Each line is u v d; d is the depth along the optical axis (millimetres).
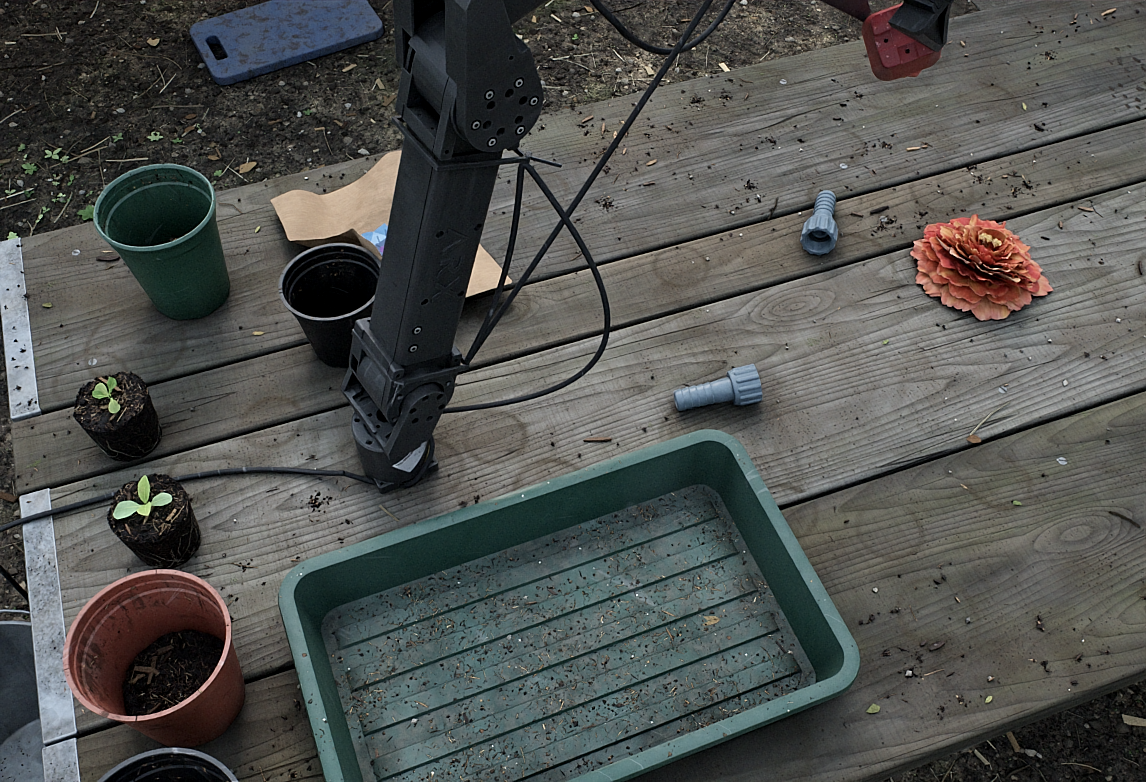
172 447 956
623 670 839
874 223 1110
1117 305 1051
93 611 762
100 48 2521
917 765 829
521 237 1098
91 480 937
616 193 1133
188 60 2499
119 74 2468
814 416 977
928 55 850
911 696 832
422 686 834
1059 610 872
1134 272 1074
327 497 928
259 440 960
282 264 1076
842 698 831
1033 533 911
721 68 2491
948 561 896
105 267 1073
